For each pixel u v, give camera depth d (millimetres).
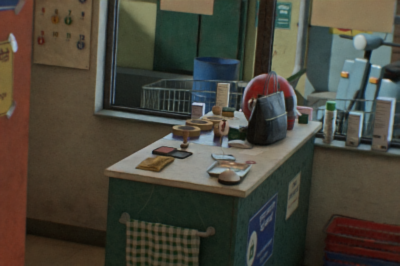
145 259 3824
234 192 3715
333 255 4842
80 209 5641
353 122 5083
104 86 5581
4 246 2482
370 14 5083
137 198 3859
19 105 2462
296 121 5067
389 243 4727
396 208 5081
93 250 5576
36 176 5691
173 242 3763
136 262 3824
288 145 4506
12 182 2479
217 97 5297
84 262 5377
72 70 5503
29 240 5666
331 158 5139
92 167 5571
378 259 5058
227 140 4513
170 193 3813
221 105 5301
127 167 3915
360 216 5146
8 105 2403
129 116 5455
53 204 5689
